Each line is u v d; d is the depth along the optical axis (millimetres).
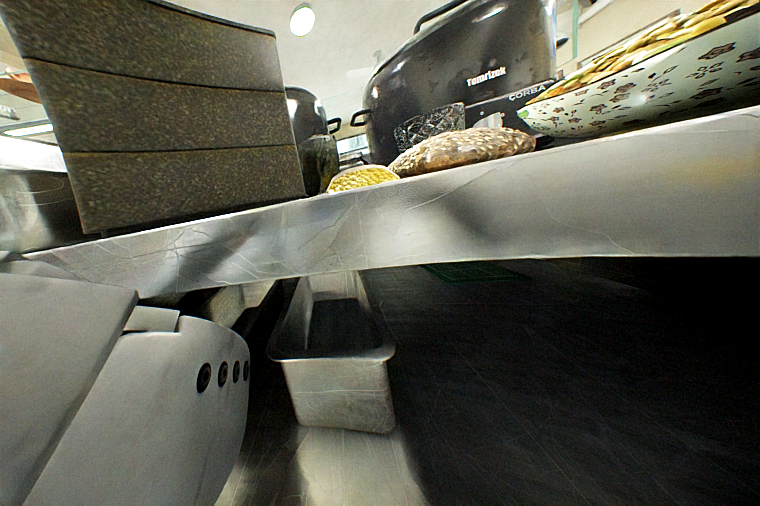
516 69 361
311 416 261
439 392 280
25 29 116
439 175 80
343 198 87
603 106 185
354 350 237
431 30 437
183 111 137
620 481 225
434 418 256
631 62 181
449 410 262
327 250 90
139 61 131
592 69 198
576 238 74
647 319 386
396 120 441
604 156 72
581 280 489
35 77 115
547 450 236
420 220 82
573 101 193
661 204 71
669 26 177
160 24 137
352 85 3760
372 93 489
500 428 248
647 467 234
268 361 371
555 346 336
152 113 130
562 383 290
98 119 121
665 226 71
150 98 131
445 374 300
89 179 117
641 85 174
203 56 145
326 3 2188
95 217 116
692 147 70
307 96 477
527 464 227
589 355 324
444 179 79
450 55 376
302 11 2167
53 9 121
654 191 71
